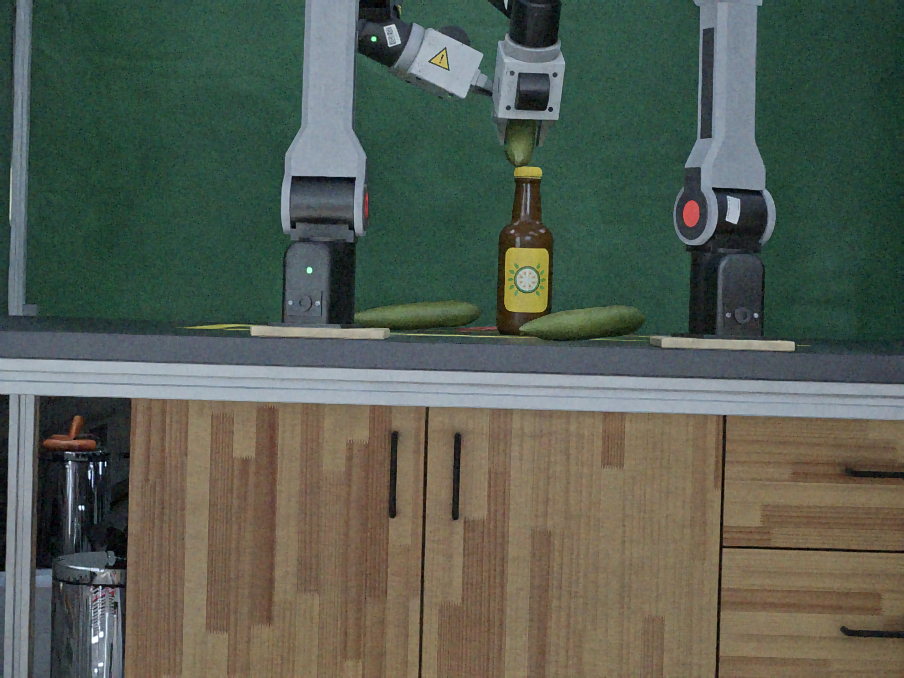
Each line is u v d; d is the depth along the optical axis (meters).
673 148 3.027
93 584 4.104
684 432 3.164
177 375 2.051
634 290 3.033
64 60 3.042
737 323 2.052
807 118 3.026
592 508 3.168
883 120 3.019
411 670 3.176
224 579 3.176
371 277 3.039
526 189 2.585
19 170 3.015
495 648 3.174
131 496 3.175
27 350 2.042
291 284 2.065
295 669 3.178
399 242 3.028
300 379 2.050
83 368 2.052
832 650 3.169
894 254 3.029
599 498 3.168
